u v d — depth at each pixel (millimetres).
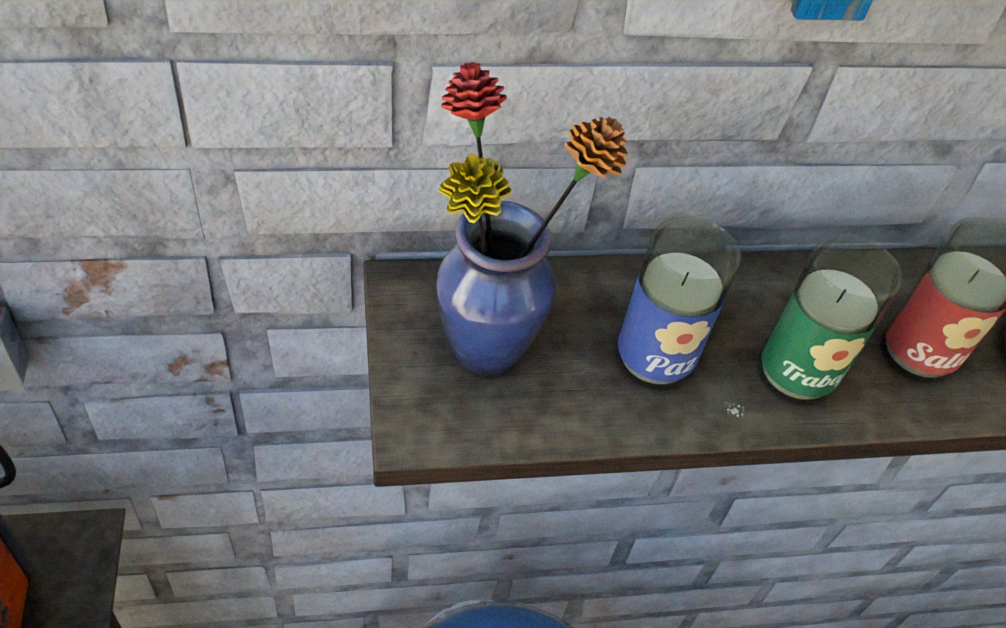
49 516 982
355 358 885
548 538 1235
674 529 1260
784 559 1379
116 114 642
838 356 676
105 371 853
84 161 674
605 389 719
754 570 1396
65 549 962
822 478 1192
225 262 764
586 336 750
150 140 662
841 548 1380
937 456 1185
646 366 702
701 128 716
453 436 679
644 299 664
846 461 1163
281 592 1260
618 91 678
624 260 806
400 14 610
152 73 621
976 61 703
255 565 1193
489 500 1128
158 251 752
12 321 782
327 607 1310
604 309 769
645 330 679
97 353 832
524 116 686
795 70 685
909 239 853
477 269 629
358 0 598
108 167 680
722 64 675
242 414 939
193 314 810
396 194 731
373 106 662
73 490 1002
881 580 1492
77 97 628
